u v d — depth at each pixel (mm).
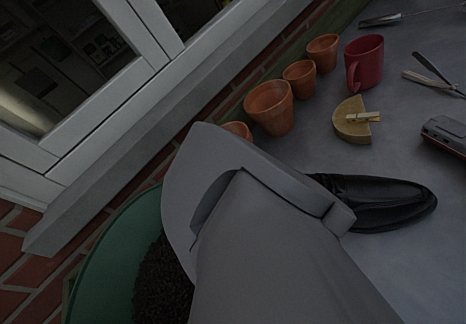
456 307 247
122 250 452
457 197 307
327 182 313
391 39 580
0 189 384
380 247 313
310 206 97
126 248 458
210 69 467
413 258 289
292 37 634
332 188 307
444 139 344
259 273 52
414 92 445
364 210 301
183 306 365
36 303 467
